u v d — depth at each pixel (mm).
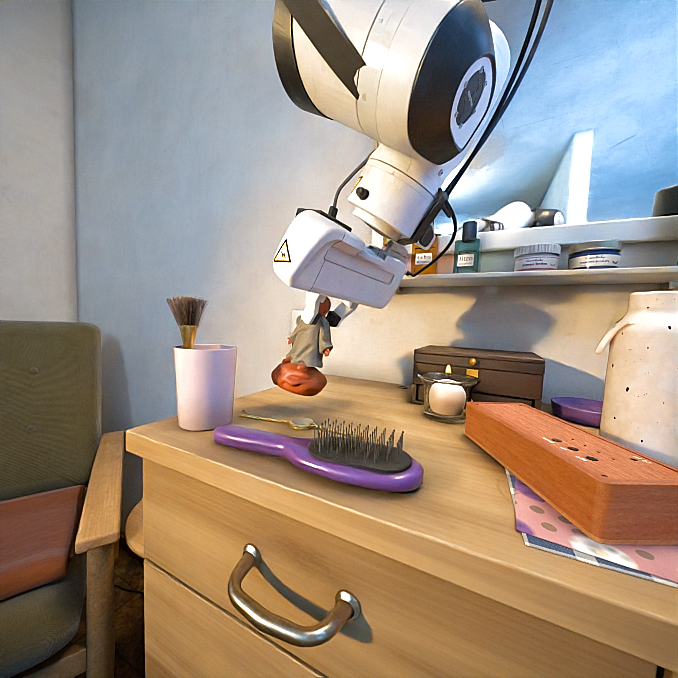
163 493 322
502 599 165
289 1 211
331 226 276
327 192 723
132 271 1107
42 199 1183
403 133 218
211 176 899
